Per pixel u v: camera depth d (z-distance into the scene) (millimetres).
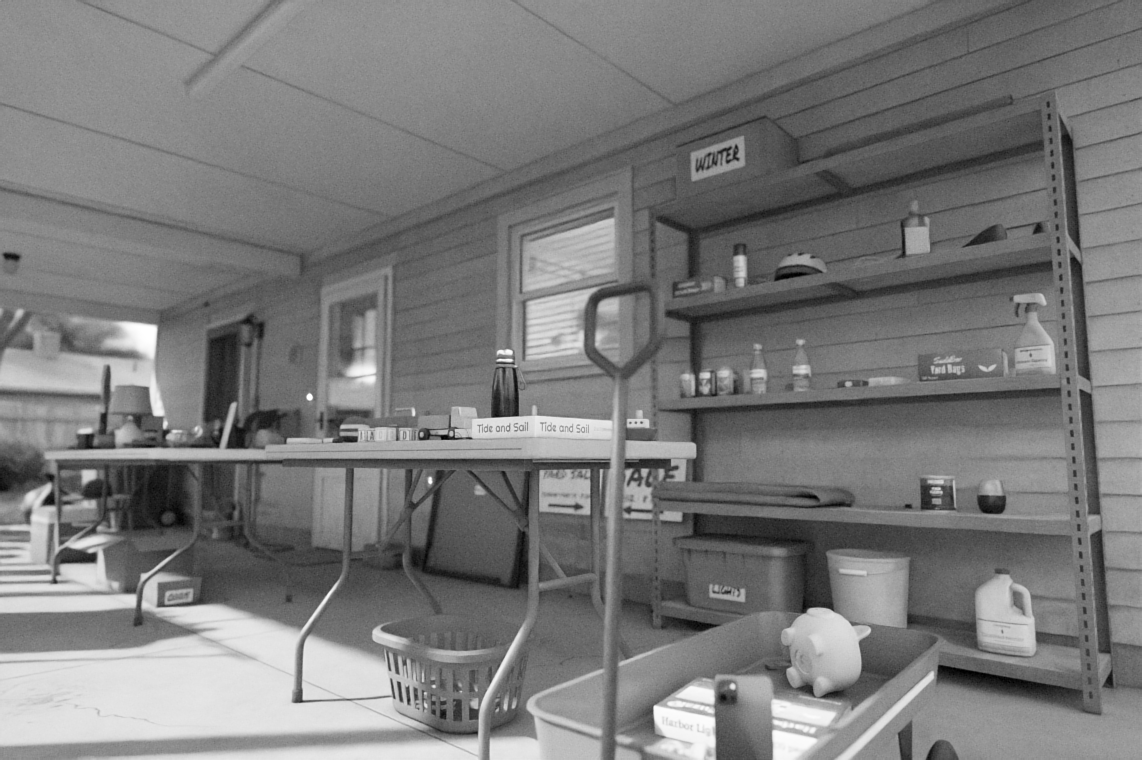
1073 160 2380
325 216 5140
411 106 3536
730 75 3247
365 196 4748
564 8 2766
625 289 942
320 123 3716
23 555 5155
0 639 2758
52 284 7152
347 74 3242
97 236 4996
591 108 3554
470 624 2167
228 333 6942
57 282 7071
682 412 3222
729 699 935
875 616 2417
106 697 2089
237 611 3269
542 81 3301
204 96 3314
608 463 1860
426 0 2719
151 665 2413
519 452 1434
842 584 2486
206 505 7023
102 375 3791
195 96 3312
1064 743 1757
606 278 3796
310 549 5377
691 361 3311
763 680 934
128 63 3154
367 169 4305
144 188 4611
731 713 934
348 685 2201
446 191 4658
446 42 2992
